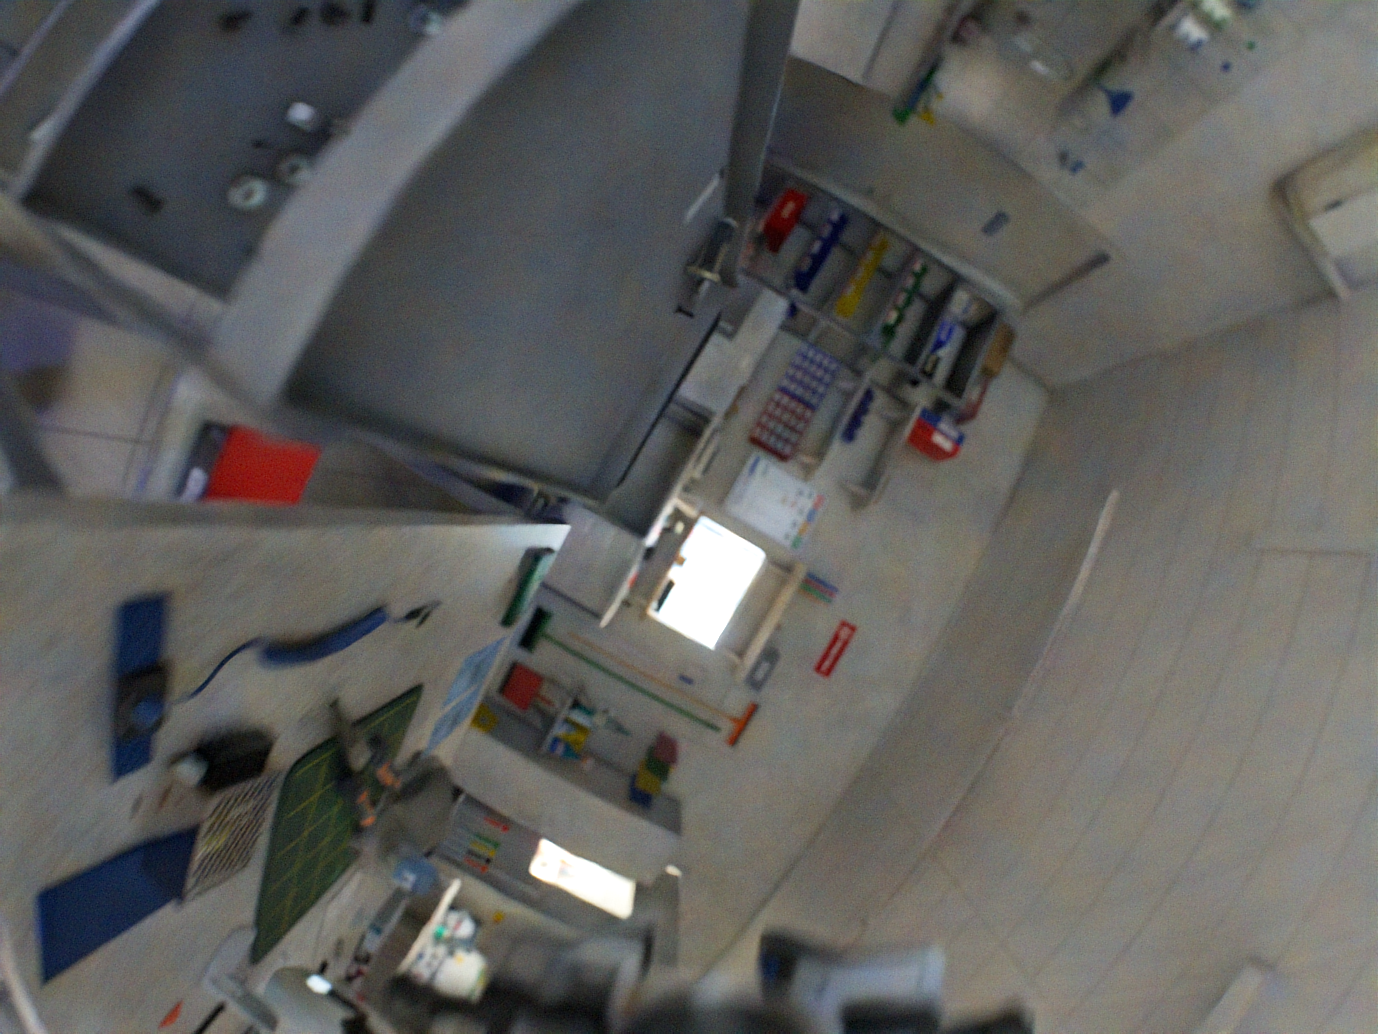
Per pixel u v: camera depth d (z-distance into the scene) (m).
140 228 0.196
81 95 0.089
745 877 2.851
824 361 2.708
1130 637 1.535
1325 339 0.936
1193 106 0.820
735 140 0.405
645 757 2.810
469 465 0.246
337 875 0.408
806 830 2.859
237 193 0.254
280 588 0.193
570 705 2.537
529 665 2.774
